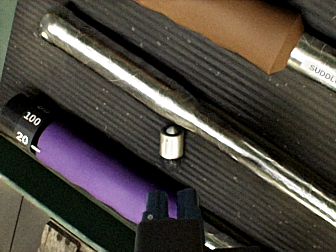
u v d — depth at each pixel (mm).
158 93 323
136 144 380
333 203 307
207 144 352
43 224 1925
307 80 301
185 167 369
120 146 388
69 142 370
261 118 326
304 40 270
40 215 1909
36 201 405
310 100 306
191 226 207
